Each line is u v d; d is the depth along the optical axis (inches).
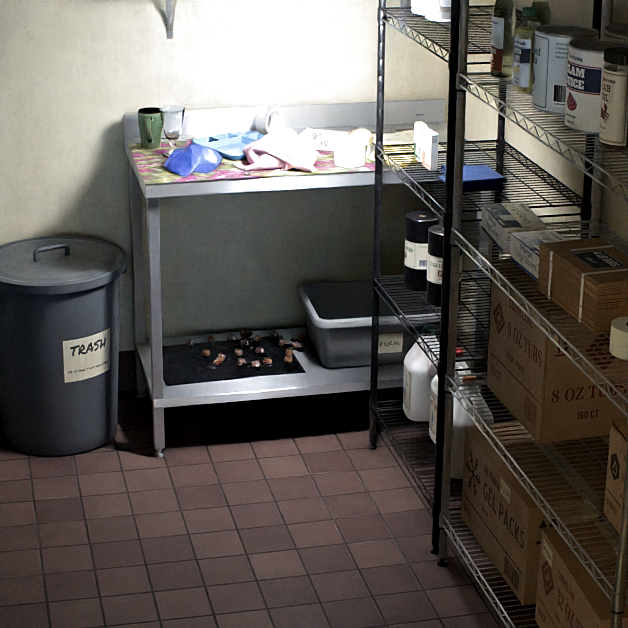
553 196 181.83
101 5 203.01
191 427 210.18
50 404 197.76
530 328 152.56
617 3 159.73
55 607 165.86
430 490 193.51
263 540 180.97
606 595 127.78
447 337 169.95
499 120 194.22
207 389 201.78
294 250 220.79
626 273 136.42
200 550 178.47
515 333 156.59
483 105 204.34
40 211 209.94
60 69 204.41
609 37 141.54
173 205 214.32
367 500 190.82
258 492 192.47
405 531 183.44
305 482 195.22
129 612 165.34
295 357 212.42
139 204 210.14
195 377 205.42
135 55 206.30
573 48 133.56
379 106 189.66
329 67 213.41
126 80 207.10
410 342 209.25
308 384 203.75
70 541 179.77
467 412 162.35
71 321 194.26
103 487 192.98
